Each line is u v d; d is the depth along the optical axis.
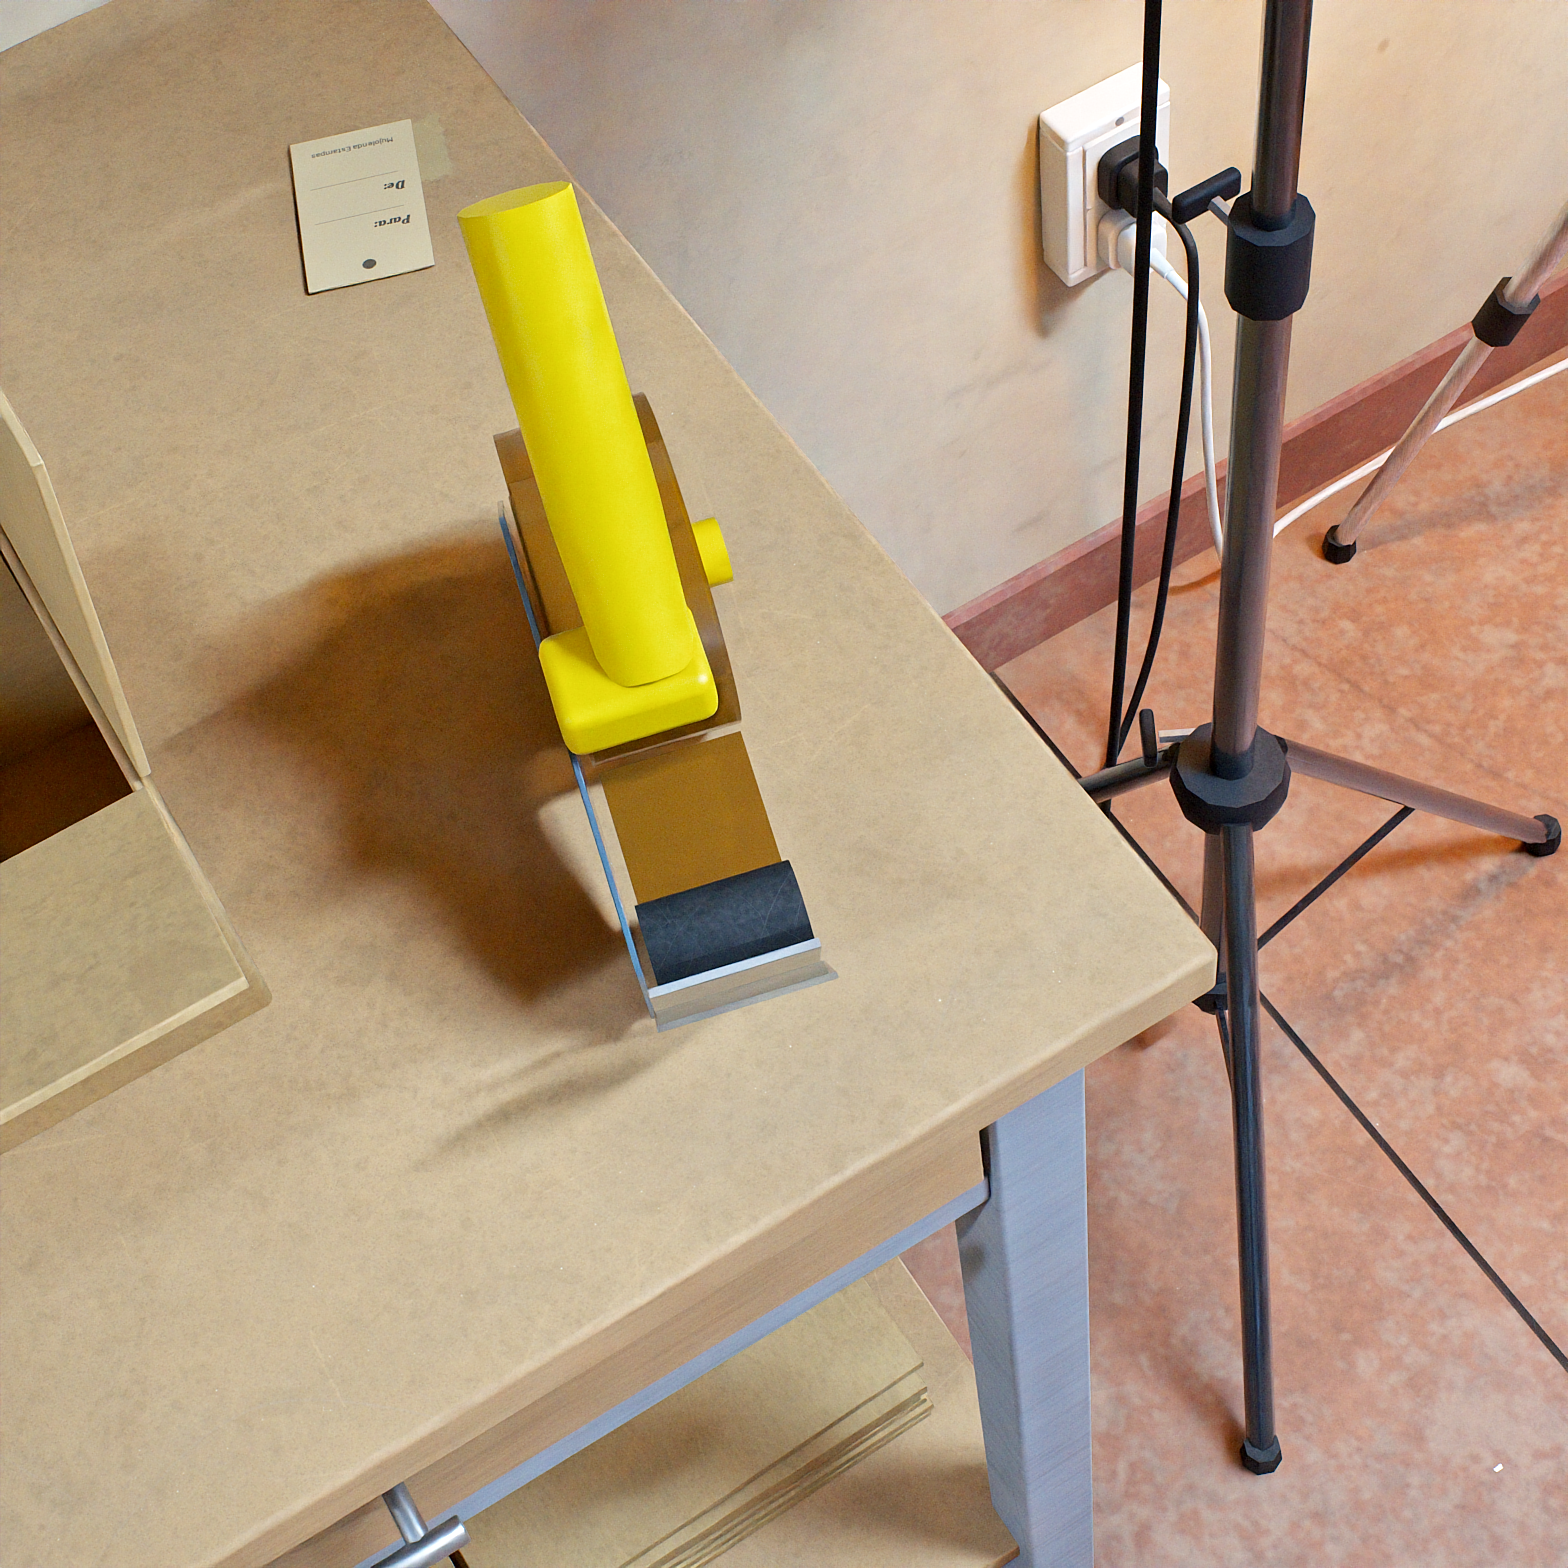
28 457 0.602
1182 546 1.891
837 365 1.538
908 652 0.852
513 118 1.019
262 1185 0.770
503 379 0.942
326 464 0.929
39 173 1.034
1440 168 1.730
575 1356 0.739
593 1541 1.296
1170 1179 1.640
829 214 1.437
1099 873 0.796
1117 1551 1.514
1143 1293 1.600
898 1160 0.761
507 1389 0.730
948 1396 1.373
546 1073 0.780
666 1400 1.333
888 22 1.352
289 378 0.955
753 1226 0.745
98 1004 0.595
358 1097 0.783
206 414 0.949
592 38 1.253
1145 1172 1.644
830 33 1.336
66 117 1.051
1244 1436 1.543
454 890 0.821
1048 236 1.541
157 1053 0.791
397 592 0.892
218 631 0.891
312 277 0.979
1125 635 1.366
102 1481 0.725
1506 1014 1.676
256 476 0.929
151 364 0.967
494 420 0.931
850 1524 1.342
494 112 1.023
